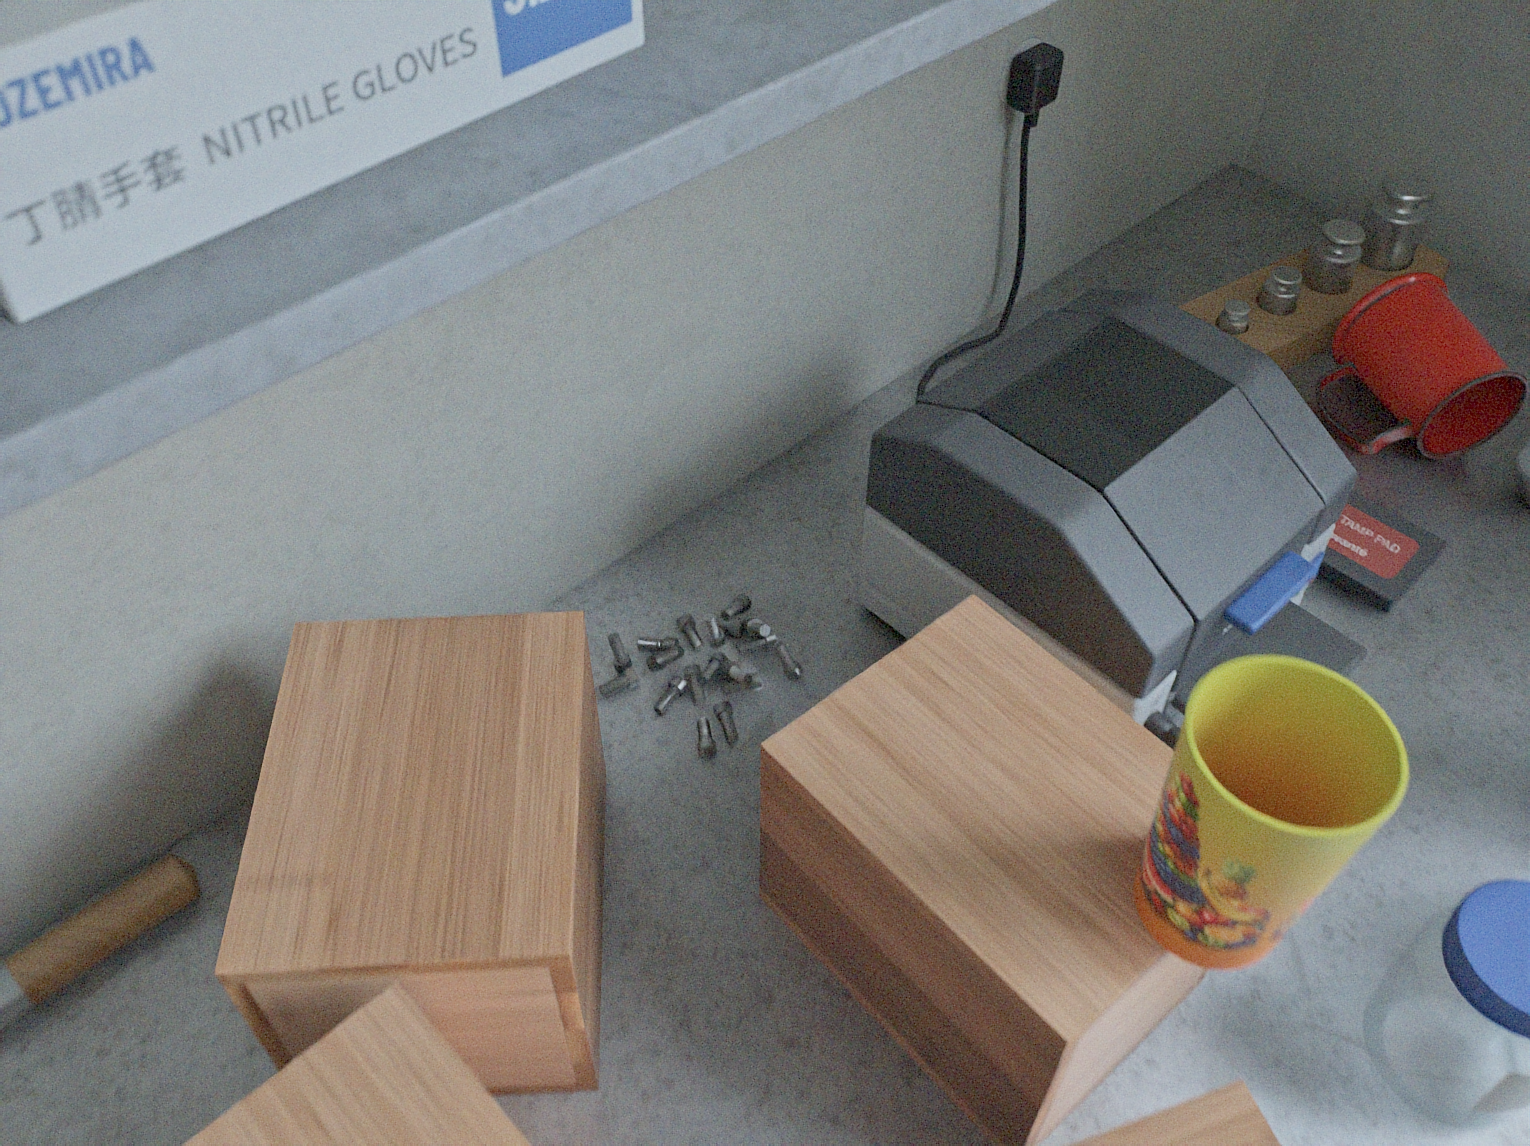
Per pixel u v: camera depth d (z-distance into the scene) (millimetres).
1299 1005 720
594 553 916
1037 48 940
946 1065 667
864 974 693
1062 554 717
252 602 722
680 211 788
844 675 868
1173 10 1058
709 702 853
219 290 378
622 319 805
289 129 394
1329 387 1066
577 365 799
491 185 415
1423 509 974
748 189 820
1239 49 1174
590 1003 660
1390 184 1082
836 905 676
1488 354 965
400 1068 542
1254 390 792
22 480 344
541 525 859
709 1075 692
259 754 792
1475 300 1145
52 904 741
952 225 1005
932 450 754
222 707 750
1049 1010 560
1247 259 1183
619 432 862
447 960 573
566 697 668
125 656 682
